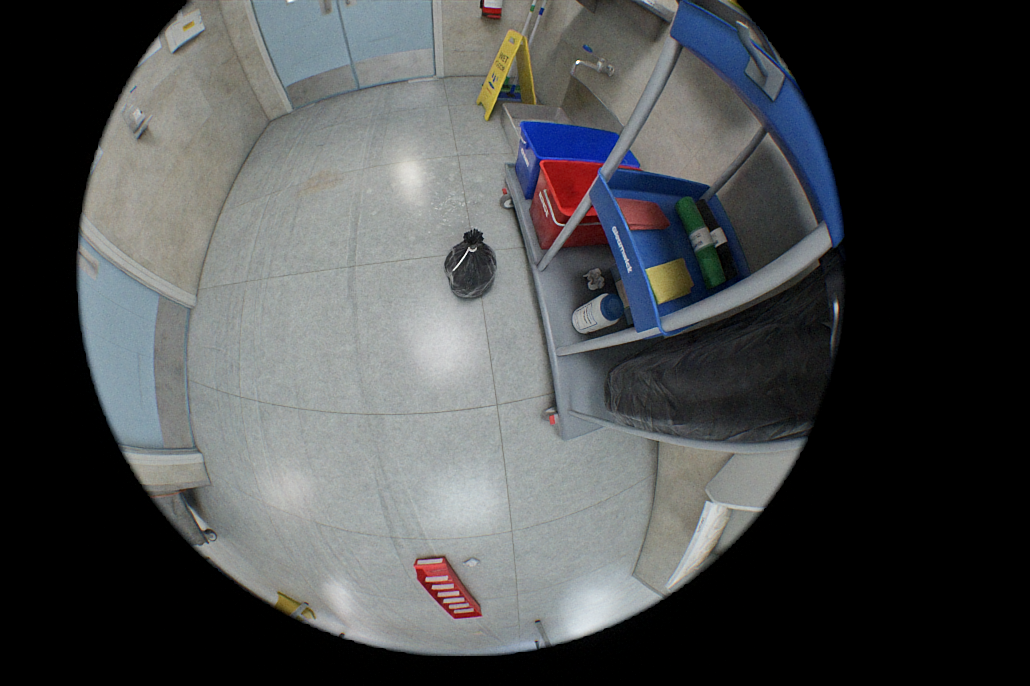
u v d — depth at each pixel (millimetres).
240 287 907
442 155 1212
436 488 627
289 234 1024
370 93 1573
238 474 507
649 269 344
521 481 635
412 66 1521
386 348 833
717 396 162
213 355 752
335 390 761
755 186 252
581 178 730
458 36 1291
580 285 761
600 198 386
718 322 294
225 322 830
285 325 848
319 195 1116
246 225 1059
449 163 1186
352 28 1043
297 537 410
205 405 628
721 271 301
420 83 1612
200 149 785
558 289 755
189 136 634
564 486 612
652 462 598
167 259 621
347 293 911
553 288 757
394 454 678
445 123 1340
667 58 131
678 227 404
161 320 551
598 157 896
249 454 581
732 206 362
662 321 261
